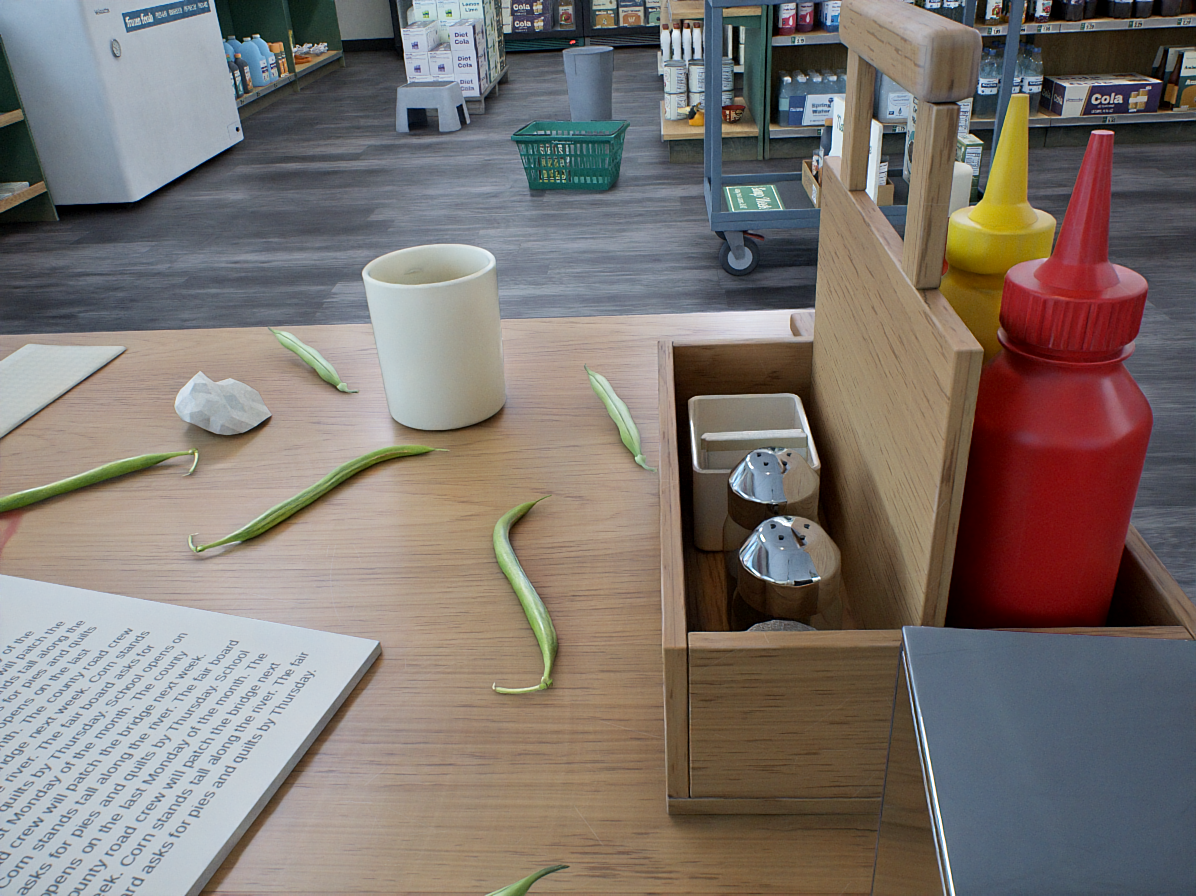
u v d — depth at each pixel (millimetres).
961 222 356
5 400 680
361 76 7387
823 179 474
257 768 369
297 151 5092
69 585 489
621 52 7847
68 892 325
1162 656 197
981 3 4444
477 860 335
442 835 345
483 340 597
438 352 585
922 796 179
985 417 307
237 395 625
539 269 3237
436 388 596
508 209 3904
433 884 328
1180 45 4341
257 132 5612
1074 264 289
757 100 4381
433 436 609
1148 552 343
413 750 381
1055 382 297
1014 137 342
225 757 374
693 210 3760
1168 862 156
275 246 3617
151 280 3338
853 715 322
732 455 452
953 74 279
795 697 320
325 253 3510
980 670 196
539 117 5586
